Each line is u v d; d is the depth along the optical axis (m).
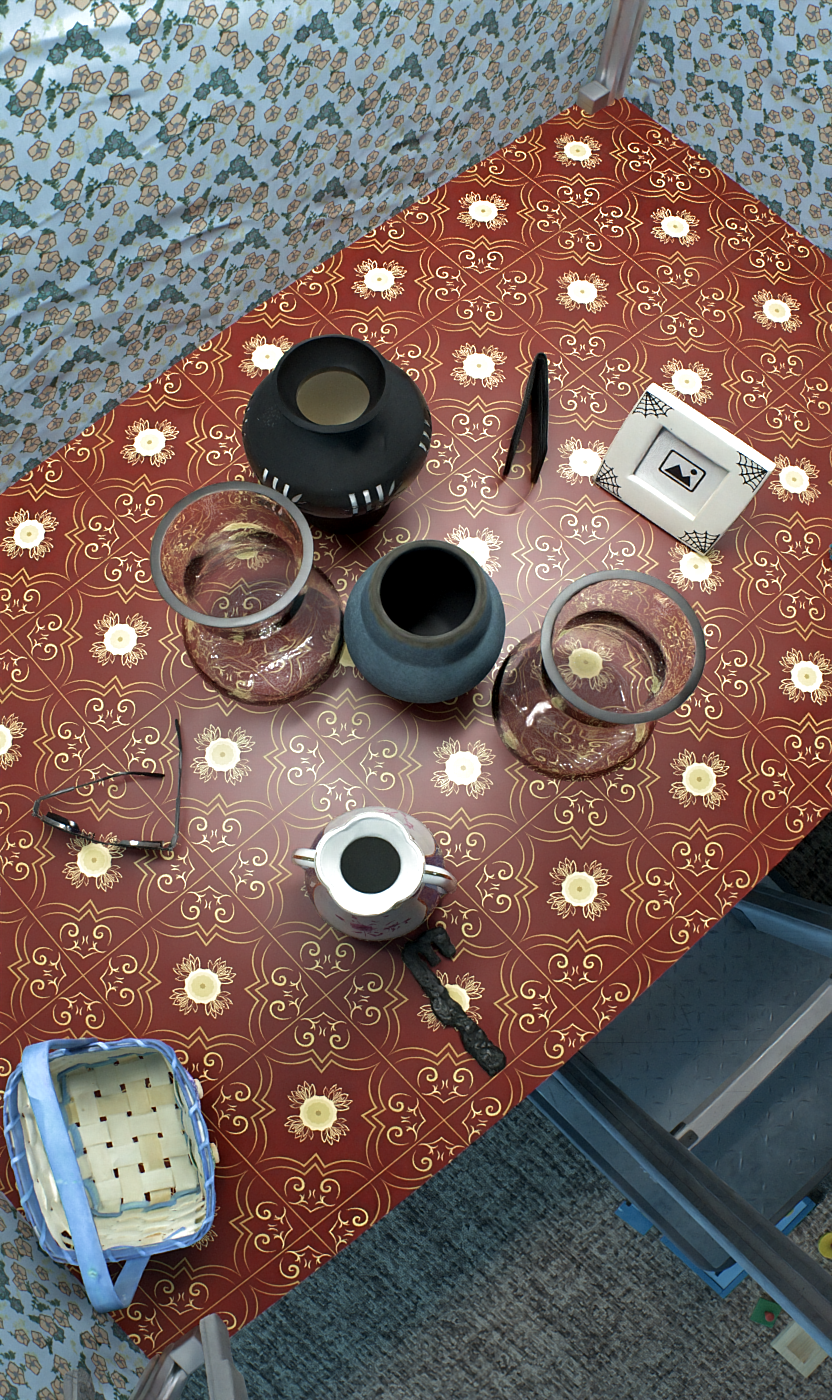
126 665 0.940
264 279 1.000
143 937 0.880
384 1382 1.467
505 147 1.088
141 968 0.873
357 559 0.964
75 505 0.979
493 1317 1.493
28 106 0.620
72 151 0.682
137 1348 0.788
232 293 0.982
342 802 0.909
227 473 0.986
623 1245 1.520
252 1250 0.813
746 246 1.056
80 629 0.948
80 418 0.977
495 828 0.902
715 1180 0.951
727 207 1.069
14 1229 0.789
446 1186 1.547
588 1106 1.234
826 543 0.968
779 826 0.901
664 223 1.062
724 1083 1.176
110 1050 0.755
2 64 0.578
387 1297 1.502
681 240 1.057
